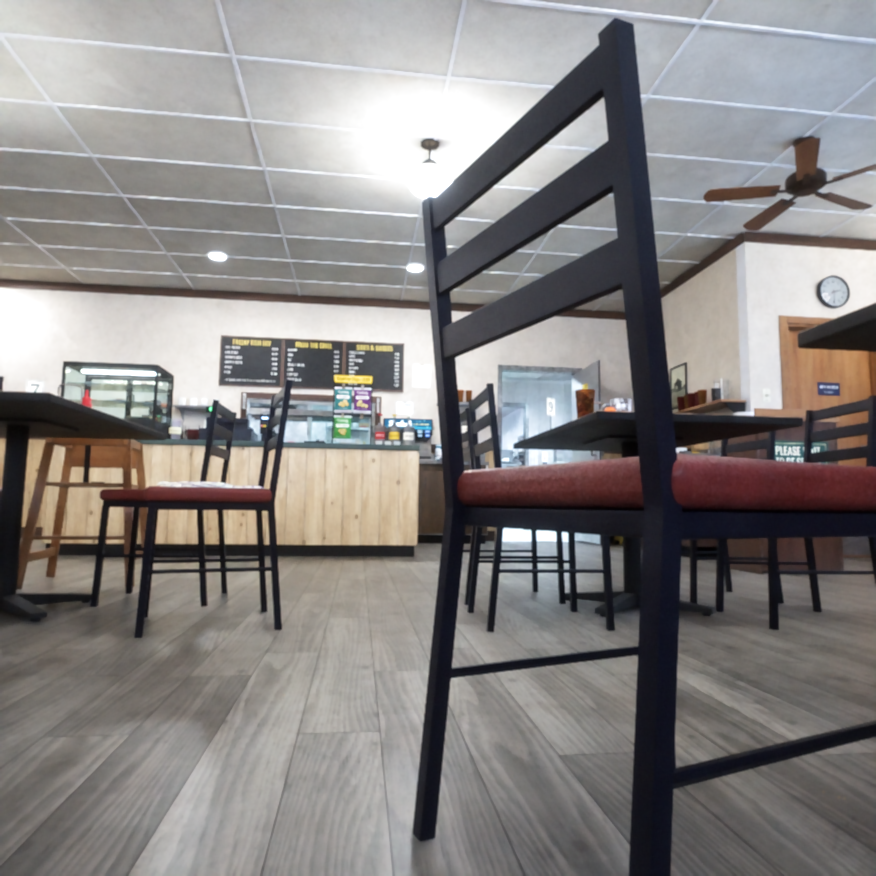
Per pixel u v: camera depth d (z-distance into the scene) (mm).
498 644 1963
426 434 7478
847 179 4834
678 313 6942
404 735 1178
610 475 606
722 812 897
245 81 3805
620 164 563
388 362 7746
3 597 2373
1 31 3426
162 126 4274
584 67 603
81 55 3602
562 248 6200
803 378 5808
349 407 5413
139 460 3584
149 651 1808
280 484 5150
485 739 1164
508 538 8372
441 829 839
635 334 556
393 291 7522
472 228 5781
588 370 7506
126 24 3363
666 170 4742
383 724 1235
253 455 5147
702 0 3151
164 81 3815
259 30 3392
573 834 831
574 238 5965
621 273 568
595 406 7248
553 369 8008
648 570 541
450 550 857
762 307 5723
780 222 5573
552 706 1361
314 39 3453
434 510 7015
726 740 1176
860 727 643
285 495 5146
